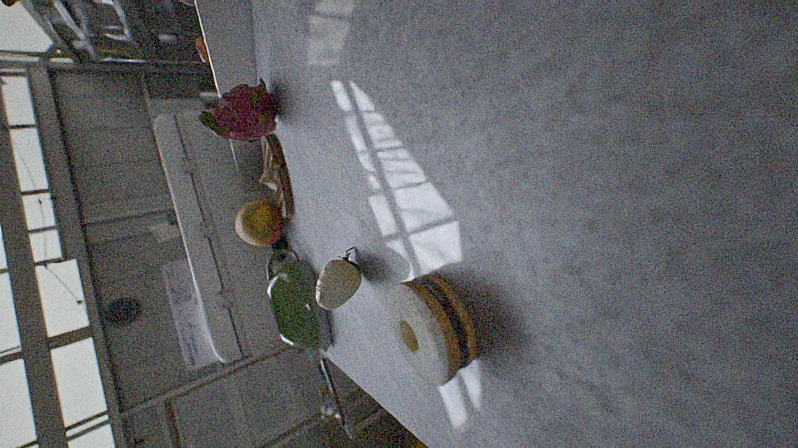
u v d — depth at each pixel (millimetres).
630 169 67
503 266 110
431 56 114
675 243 63
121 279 2725
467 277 131
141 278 2790
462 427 174
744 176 52
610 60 65
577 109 73
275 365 3080
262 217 608
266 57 390
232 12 396
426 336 132
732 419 63
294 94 313
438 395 193
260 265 961
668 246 65
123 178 2960
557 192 84
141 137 3137
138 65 3290
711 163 55
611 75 65
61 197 2539
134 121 3153
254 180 909
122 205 2884
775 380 56
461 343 131
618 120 66
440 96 116
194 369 2713
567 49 72
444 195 130
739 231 55
